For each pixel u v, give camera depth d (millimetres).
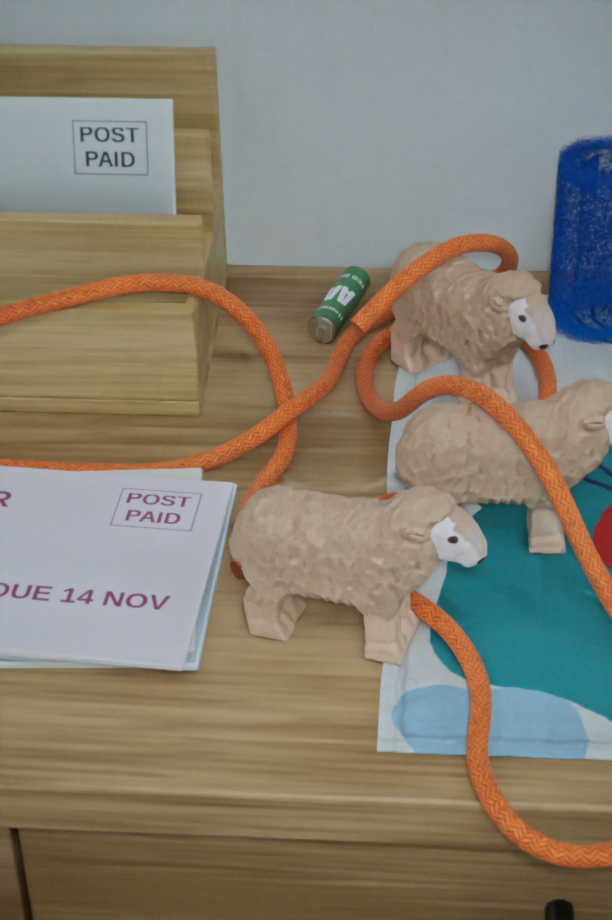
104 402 829
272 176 908
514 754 663
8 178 841
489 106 877
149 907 726
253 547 687
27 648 696
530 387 842
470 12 850
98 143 831
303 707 686
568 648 706
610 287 848
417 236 922
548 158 892
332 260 934
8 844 711
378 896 713
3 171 839
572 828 652
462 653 694
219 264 888
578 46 856
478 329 793
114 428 825
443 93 875
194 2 856
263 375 855
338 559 675
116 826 667
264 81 878
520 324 776
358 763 663
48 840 706
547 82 868
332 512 678
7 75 859
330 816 656
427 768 661
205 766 663
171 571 729
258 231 927
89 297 798
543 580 737
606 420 713
